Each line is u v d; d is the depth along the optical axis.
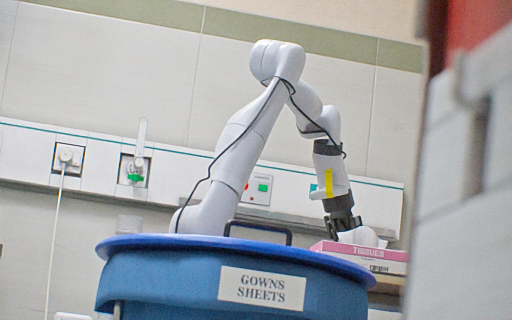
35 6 4.207
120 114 4.200
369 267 2.863
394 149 4.388
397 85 4.437
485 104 0.630
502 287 0.566
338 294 2.052
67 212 4.099
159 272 2.010
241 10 4.370
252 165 2.722
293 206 4.221
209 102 4.275
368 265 2.864
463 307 0.607
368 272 2.105
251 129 2.725
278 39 4.373
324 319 2.014
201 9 4.333
